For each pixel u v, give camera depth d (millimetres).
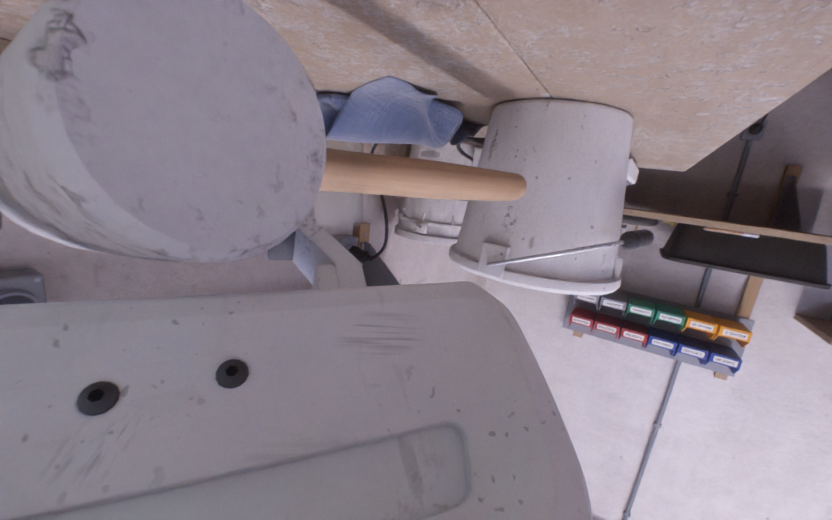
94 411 60
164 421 63
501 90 346
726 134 403
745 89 254
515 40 225
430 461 75
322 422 71
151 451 60
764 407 1510
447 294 102
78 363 64
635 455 1803
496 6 185
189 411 65
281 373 74
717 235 1238
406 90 377
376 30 237
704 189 1513
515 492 71
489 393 86
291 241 118
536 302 1951
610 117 346
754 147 1411
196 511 59
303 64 341
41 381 60
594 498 1940
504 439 79
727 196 1477
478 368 90
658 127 415
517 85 322
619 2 165
